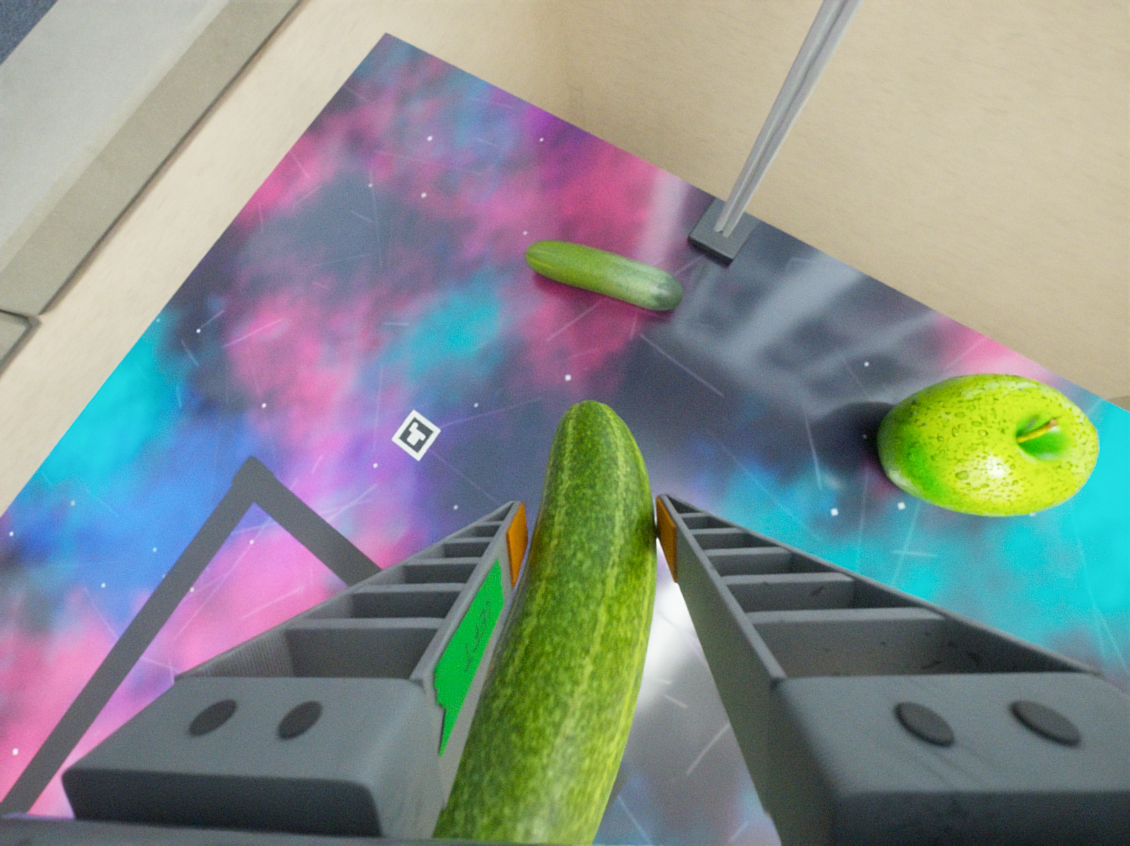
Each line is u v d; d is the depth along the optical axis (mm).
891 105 668
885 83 647
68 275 446
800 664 54
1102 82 505
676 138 996
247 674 56
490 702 85
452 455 404
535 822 71
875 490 353
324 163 485
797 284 392
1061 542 329
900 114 671
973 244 780
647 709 345
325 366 438
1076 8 468
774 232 404
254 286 467
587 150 445
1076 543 328
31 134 418
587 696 81
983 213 723
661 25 782
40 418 516
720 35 734
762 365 383
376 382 428
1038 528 333
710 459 374
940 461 274
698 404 384
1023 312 835
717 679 65
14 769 404
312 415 430
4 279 406
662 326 401
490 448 401
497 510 110
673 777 334
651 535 107
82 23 439
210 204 541
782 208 985
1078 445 245
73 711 406
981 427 257
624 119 1043
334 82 583
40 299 437
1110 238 638
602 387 398
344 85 503
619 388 396
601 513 102
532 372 409
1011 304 837
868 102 684
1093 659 313
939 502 293
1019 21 505
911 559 341
